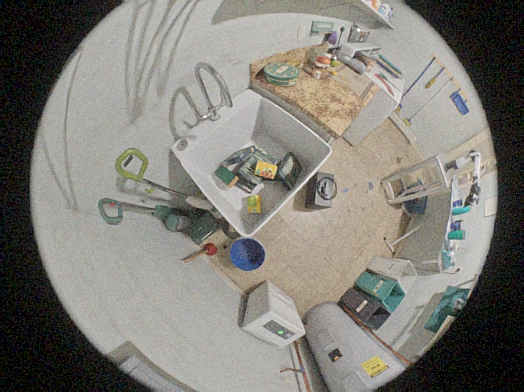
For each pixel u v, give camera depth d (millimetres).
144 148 509
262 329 608
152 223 910
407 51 551
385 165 1525
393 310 588
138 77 256
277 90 630
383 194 1427
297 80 658
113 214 527
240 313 830
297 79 629
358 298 908
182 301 550
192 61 369
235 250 1169
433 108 818
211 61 428
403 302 576
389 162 1539
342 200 1416
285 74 584
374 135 1642
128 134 386
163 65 296
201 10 177
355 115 601
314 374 335
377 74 752
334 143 1584
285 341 572
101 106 202
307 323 959
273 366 380
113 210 515
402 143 1639
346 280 1194
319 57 605
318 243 1313
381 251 1253
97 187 356
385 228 1321
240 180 862
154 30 149
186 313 488
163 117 485
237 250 1227
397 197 1278
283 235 1338
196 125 649
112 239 430
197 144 624
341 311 916
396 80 773
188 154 623
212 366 234
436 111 793
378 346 278
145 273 495
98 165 318
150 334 212
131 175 367
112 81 180
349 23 523
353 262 1244
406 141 1657
